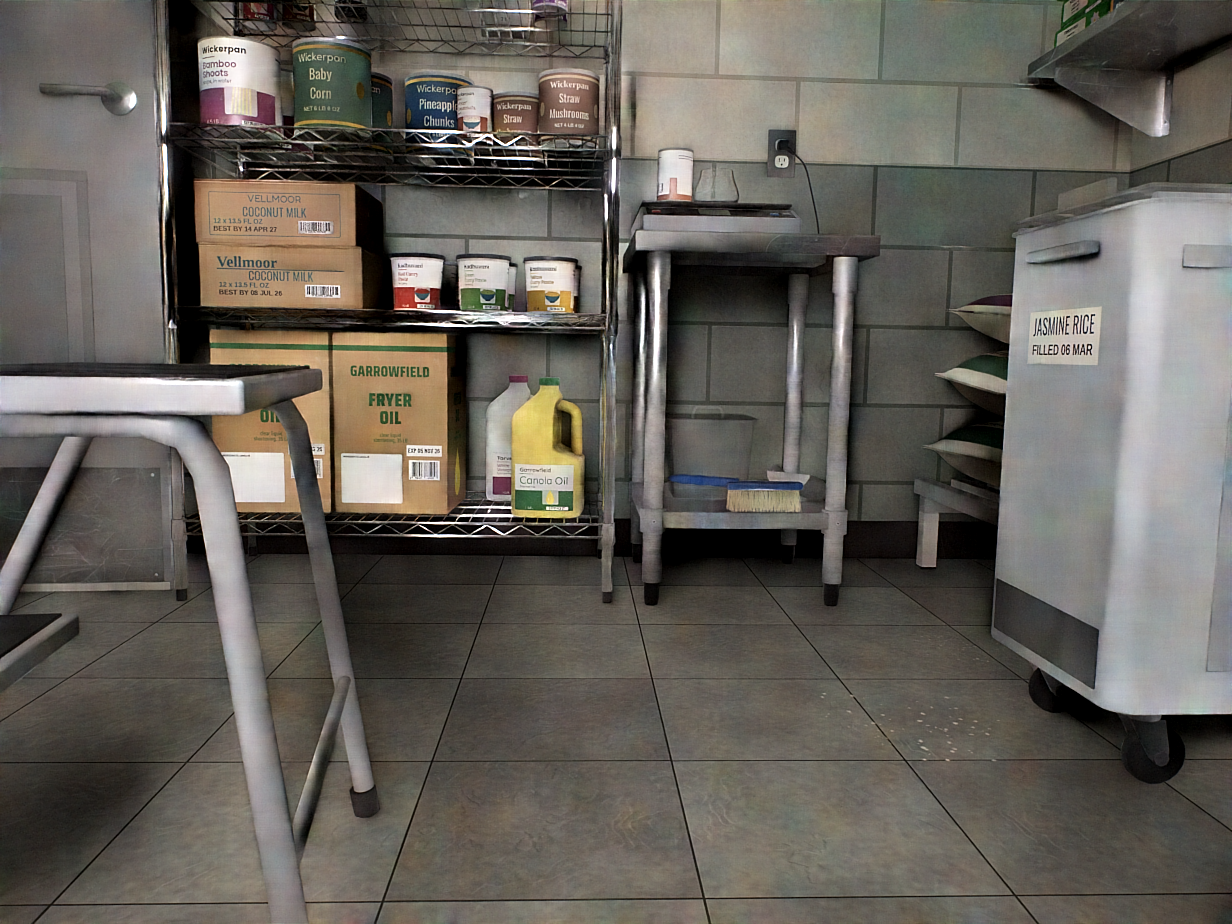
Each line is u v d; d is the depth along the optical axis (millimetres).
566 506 1966
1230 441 1060
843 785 1135
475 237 2300
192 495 2339
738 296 2345
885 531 2426
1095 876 944
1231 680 1097
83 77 1819
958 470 2258
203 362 2304
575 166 2291
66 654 1566
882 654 1643
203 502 599
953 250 2357
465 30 2244
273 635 1690
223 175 2256
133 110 1837
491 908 871
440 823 1026
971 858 974
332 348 2000
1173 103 2185
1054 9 2301
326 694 1405
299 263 1897
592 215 2306
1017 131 2330
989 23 2298
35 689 1404
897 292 2362
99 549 1921
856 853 979
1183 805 1099
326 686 1439
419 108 2054
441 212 2289
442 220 2291
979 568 2339
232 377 612
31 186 1828
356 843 982
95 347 1877
